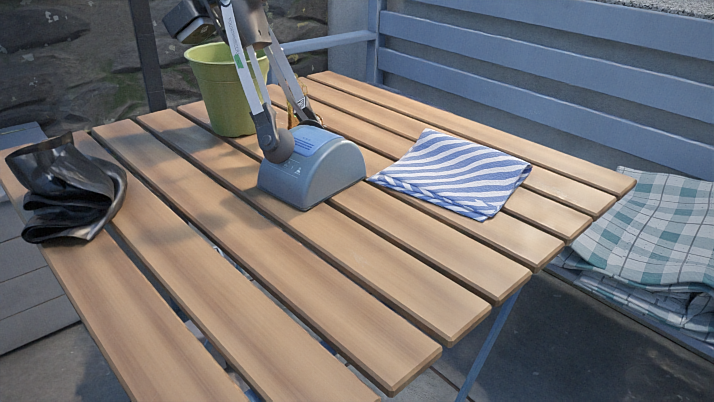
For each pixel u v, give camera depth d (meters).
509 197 0.553
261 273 0.427
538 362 1.278
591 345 1.332
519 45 1.342
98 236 0.467
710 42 1.007
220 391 0.322
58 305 1.271
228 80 0.615
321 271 0.432
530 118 1.392
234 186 0.559
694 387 1.215
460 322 0.382
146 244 0.458
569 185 0.581
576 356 1.298
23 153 0.478
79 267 0.427
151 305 0.389
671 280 0.780
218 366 0.340
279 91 0.847
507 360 1.281
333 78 0.920
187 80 1.721
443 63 1.647
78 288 0.403
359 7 1.861
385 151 0.649
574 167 0.623
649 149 1.173
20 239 1.140
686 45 1.042
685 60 1.109
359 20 1.884
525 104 1.389
